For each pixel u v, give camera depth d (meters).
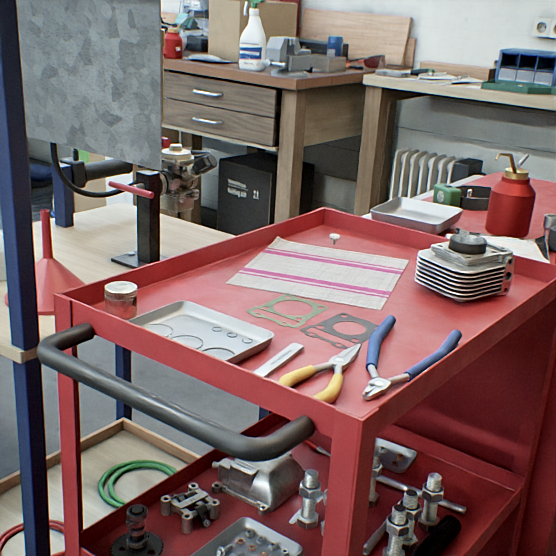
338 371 0.844
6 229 0.933
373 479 1.220
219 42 3.358
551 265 1.156
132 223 1.488
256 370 0.845
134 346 0.887
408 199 1.493
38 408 1.026
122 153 1.121
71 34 1.117
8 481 1.535
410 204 1.492
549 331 1.188
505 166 3.394
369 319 1.005
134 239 1.402
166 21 4.286
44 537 1.100
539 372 1.215
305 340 0.935
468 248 1.070
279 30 3.364
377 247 1.279
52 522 1.452
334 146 3.880
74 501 1.041
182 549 1.118
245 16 3.237
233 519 1.184
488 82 2.934
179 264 1.105
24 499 1.076
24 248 0.940
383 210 1.449
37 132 1.221
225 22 3.300
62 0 1.109
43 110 1.198
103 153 1.144
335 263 1.191
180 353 0.843
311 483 1.150
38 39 1.161
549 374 1.197
